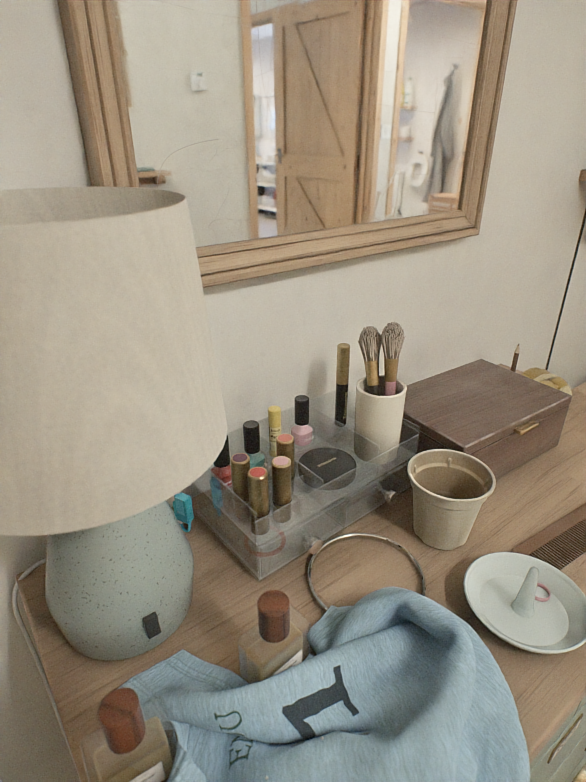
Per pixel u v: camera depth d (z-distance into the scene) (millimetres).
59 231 249
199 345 343
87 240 257
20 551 550
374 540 575
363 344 597
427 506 538
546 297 1068
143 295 287
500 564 526
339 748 344
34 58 398
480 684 404
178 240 309
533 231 939
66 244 252
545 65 779
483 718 386
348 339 742
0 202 386
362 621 440
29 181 427
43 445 284
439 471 594
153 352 301
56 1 393
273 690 379
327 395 761
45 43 398
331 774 332
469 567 512
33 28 390
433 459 590
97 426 291
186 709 374
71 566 402
